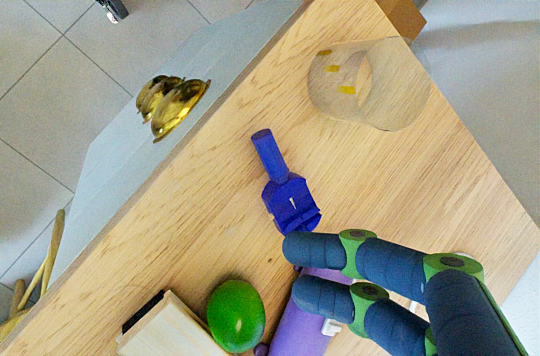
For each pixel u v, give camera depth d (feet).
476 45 3.113
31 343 1.011
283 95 1.169
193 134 1.112
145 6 3.494
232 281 1.114
